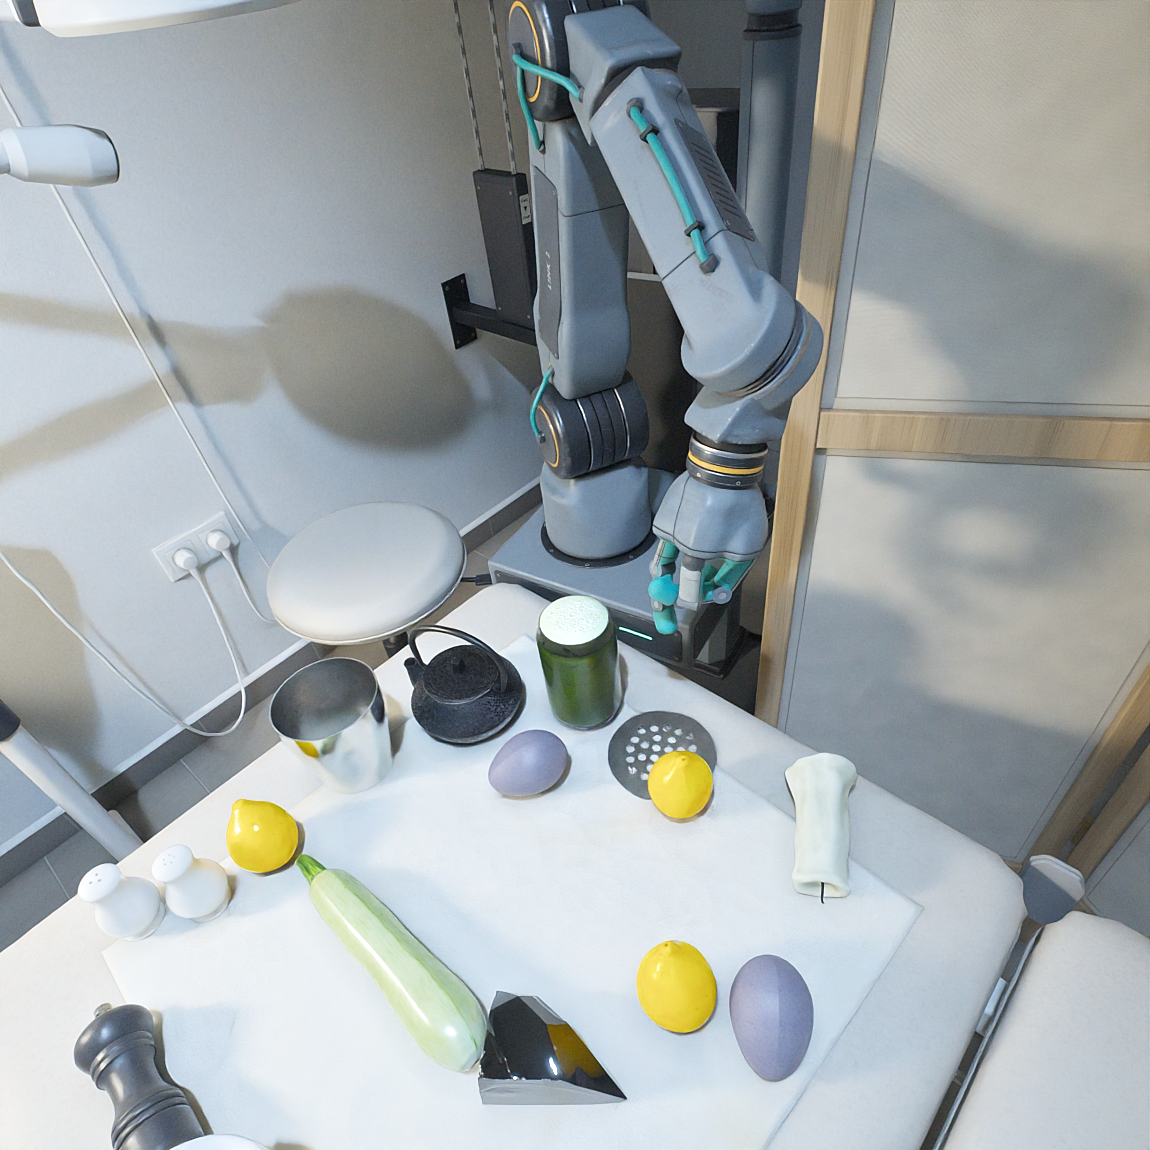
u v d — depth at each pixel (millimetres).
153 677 1561
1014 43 497
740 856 657
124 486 1364
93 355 1244
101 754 1543
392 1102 545
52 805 1509
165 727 1630
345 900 620
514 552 1019
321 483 1676
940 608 833
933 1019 553
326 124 1372
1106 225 553
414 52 1440
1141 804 916
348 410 1651
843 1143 503
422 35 1438
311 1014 596
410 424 1795
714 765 726
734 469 558
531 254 1501
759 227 765
